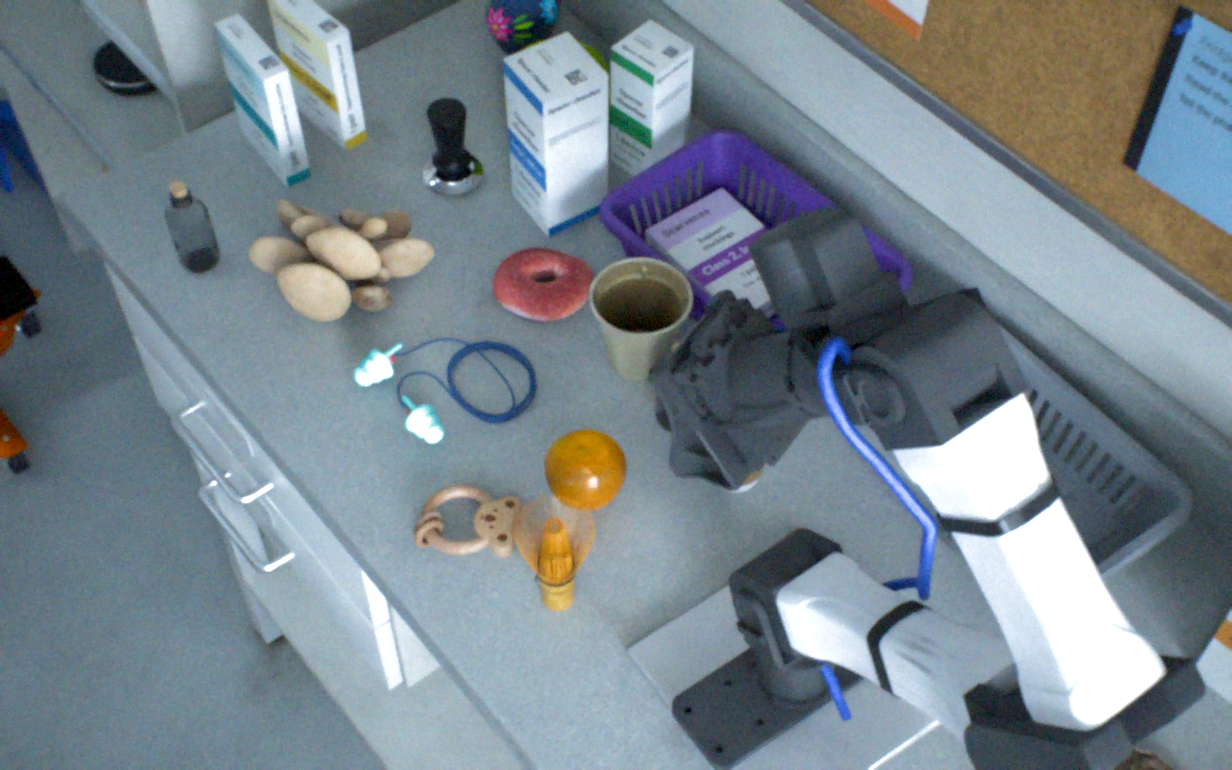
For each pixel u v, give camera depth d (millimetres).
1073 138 1255
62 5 2382
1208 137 1146
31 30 2347
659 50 1510
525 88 1443
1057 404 1366
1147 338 1322
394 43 1737
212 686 2278
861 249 894
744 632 1174
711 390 977
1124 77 1182
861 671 1090
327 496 1374
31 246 2793
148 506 2464
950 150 1397
